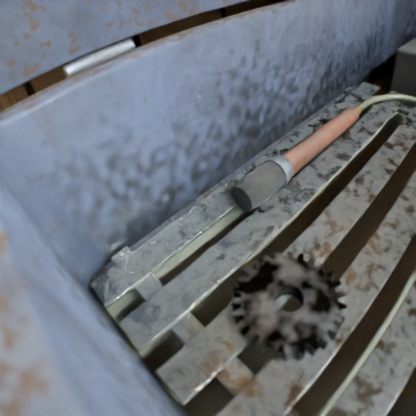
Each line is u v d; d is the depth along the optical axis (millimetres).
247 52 280
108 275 260
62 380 54
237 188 280
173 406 160
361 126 372
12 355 58
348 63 438
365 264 230
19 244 98
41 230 202
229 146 330
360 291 214
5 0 153
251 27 267
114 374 94
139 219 287
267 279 218
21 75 182
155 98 236
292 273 219
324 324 186
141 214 286
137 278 254
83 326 108
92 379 66
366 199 280
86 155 217
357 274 225
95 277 274
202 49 243
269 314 198
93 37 204
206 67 255
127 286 249
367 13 410
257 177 280
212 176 335
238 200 288
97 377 72
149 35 344
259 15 268
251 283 218
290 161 305
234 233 275
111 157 234
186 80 248
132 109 226
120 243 284
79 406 51
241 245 264
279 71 328
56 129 191
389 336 185
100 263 278
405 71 422
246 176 287
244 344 201
